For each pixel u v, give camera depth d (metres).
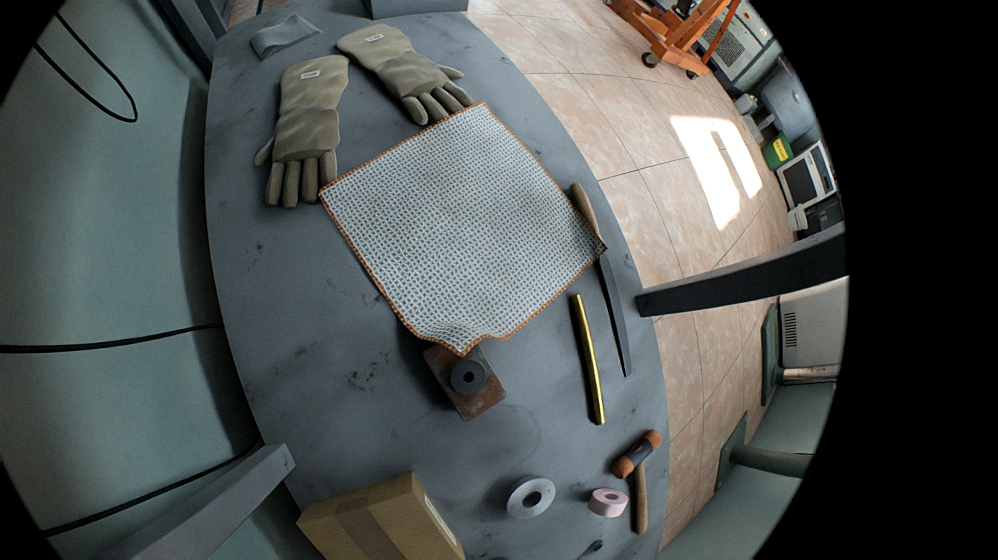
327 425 0.345
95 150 0.214
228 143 0.419
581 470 0.324
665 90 0.710
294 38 0.462
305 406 0.349
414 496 0.273
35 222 0.103
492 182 0.393
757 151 0.718
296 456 0.337
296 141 0.376
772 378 0.422
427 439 0.341
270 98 0.433
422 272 0.373
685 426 0.495
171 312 0.385
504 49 0.697
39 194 0.104
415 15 0.476
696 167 0.638
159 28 0.319
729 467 0.413
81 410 0.135
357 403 0.350
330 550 0.257
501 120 0.416
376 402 0.350
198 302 0.479
